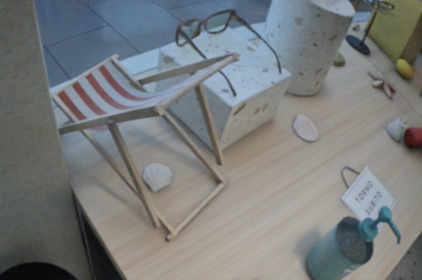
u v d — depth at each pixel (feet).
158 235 1.789
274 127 2.102
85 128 1.611
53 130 1.393
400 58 2.552
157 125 2.070
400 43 2.414
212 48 1.827
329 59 1.912
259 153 2.011
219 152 1.807
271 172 1.959
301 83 2.132
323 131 2.119
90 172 1.929
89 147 1.996
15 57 0.997
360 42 2.657
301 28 1.753
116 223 1.811
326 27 1.652
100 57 4.903
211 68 1.219
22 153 1.400
